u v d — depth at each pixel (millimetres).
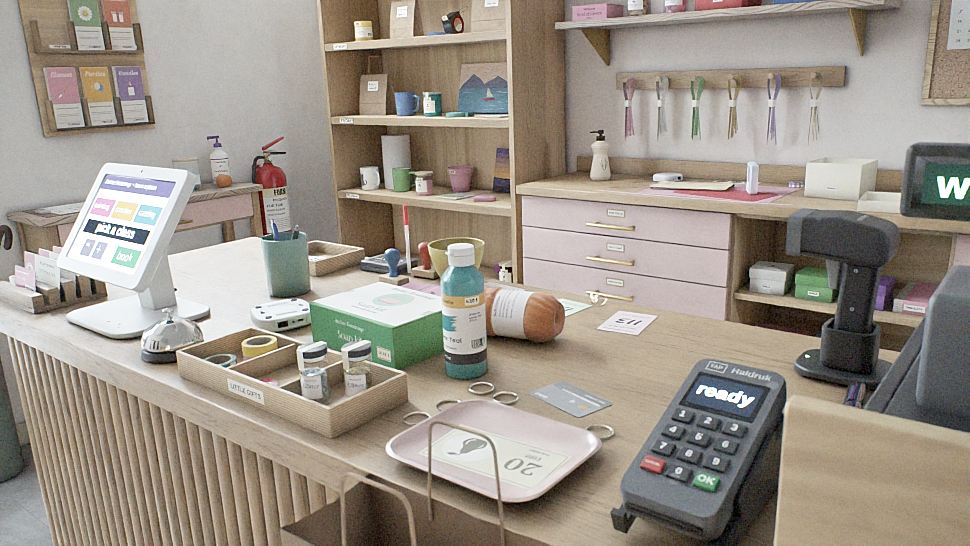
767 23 2339
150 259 1062
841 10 2116
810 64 2290
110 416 1162
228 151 3277
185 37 3050
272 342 961
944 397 555
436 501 619
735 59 2426
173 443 1042
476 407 809
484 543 596
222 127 3238
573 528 608
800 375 888
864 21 2151
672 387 867
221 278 1418
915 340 700
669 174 2535
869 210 1927
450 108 3190
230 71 3231
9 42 2561
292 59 3471
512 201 2686
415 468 695
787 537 465
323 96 3641
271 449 807
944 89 2079
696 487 559
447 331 901
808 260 2418
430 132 3293
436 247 1346
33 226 2570
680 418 618
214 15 3136
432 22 3143
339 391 877
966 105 2066
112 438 1173
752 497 584
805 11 2105
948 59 2057
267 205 3309
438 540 629
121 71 2829
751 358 944
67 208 2657
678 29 2520
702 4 2266
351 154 3312
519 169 2670
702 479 560
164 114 3026
